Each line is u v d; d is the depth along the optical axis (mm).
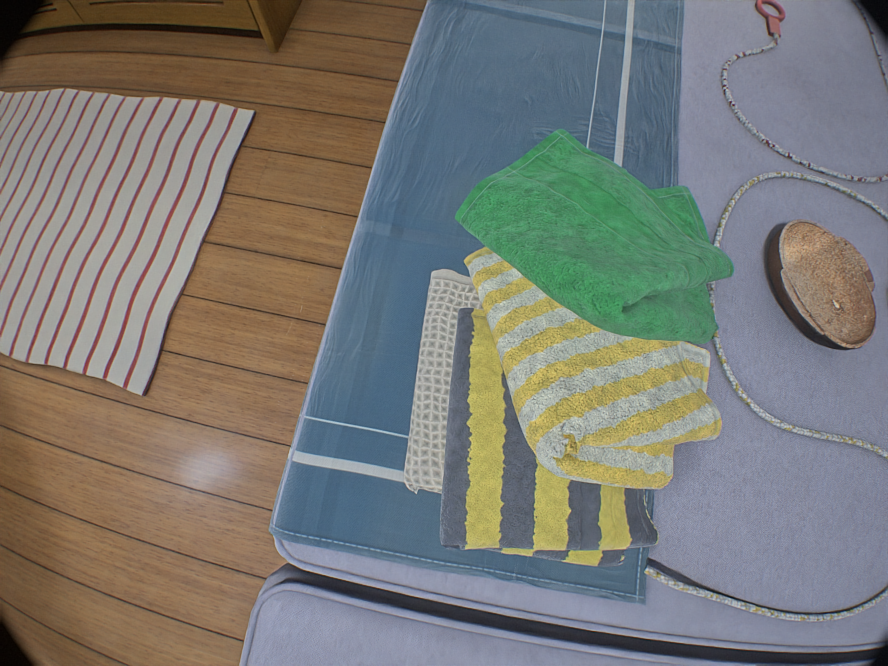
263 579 763
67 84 1004
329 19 1046
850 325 387
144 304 867
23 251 891
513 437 333
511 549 339
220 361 850
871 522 357
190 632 738
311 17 1047
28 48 1044
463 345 350
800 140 445
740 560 351
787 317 400
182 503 789
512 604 346
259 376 845
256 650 333
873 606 339
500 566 347
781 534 356
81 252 891
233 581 761
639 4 483
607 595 340
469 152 431
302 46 1025
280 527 352
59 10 913
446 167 427
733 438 374
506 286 359
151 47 1027
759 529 357
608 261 334
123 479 796
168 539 774
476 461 324
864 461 370
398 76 1006
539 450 291
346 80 1001
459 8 473
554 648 340
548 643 340
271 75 1004
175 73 1006
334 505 356
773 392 383
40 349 838
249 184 937
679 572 349
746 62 467
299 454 366
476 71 453
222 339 860
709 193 427
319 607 342
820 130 449
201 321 867
